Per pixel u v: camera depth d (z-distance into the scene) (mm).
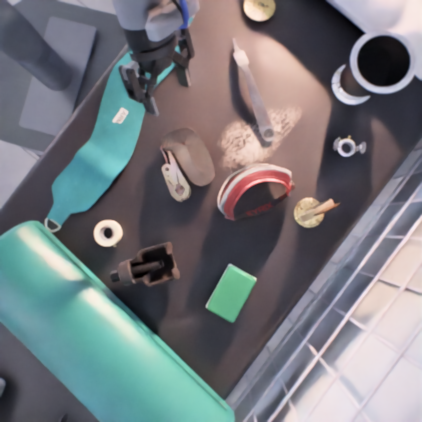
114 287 764
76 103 1049
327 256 751
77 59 1045
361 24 719
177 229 764
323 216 751
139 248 765
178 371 699
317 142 758
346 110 759
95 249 768
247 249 756
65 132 781
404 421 495
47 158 779
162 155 771
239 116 767
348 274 988
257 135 765
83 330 669
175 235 764
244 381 980
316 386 752
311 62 766
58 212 768
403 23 689
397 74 665
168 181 730
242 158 764
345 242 984
